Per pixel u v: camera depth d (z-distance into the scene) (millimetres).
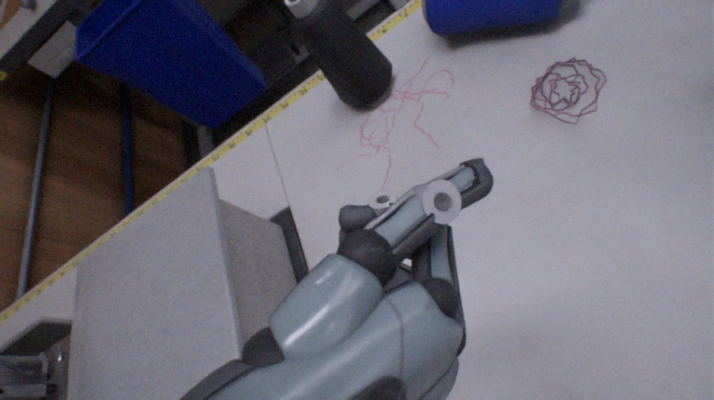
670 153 234
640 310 214
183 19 996
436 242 105
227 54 1117
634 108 252
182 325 243
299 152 384
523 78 297
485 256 264
